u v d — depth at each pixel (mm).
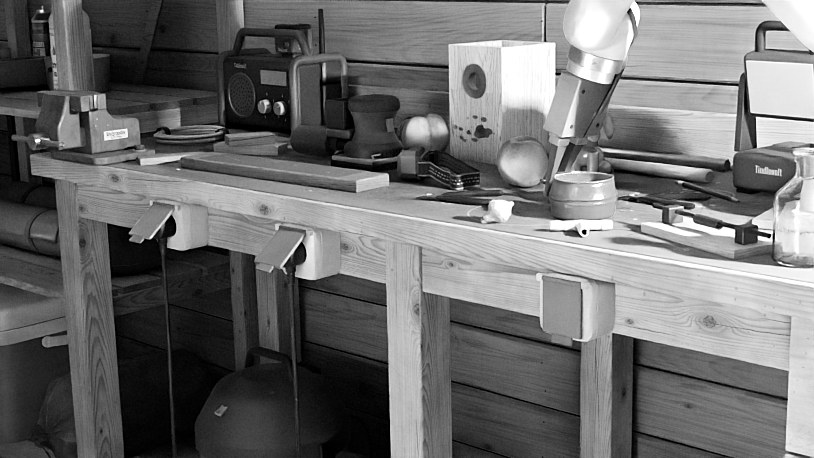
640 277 1581
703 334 1591
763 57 1893
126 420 3028
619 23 1778
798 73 1856
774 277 1467
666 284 1558
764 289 1469
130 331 3484
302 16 2812
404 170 2118
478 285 1829
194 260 3082
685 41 2185
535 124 2276
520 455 2604
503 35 2447
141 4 3197
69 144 2338
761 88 1912
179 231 2201
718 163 2126
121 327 3510
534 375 2542
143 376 3115
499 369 2602
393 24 2634
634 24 1825
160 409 3088
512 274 1783
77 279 2534
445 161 2182
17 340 3176
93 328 2560
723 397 2257
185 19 3089
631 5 1818
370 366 2860
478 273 1825
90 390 2576
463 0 2509
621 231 1713
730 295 1500
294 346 2022
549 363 2510
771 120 2080
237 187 2100
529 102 2258
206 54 3065
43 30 3355
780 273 1480
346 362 2912
